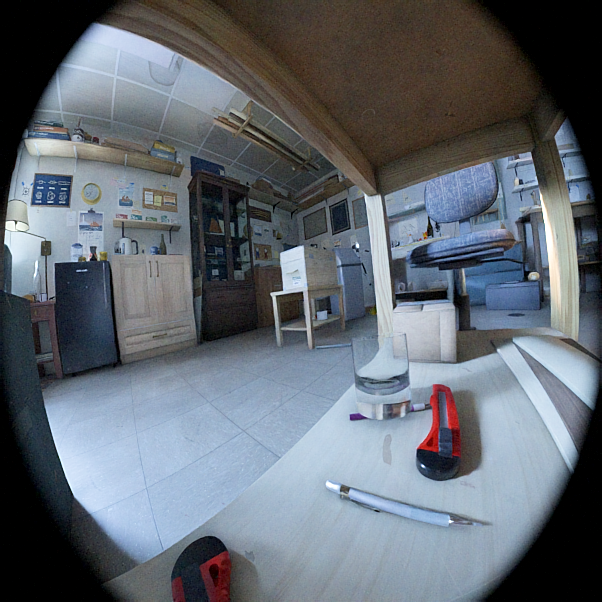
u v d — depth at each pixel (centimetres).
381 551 9.9
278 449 47.5
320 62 28.9
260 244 339.3
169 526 26.2
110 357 132.8
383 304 68.1
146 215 200.4
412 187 262.2
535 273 117.9
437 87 32.1
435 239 204.3
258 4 18.4
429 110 39.0
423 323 38.7
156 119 175.9
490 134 39.5
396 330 42.7
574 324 28.2
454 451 14.9
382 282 67.7
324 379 86.8
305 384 84.6
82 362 114.6
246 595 8.1
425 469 14.6
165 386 95.9
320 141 39.1
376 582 8.1
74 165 133.5
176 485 35.9
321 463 19.3
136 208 190.9
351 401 30.7
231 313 245.3
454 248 57.6
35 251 108.9
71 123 123.0
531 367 22.5
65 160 124.9
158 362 148.0
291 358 124.4
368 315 258.9
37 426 19.3
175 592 6.9
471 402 22.4
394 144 53.0
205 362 137.3
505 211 180.2
